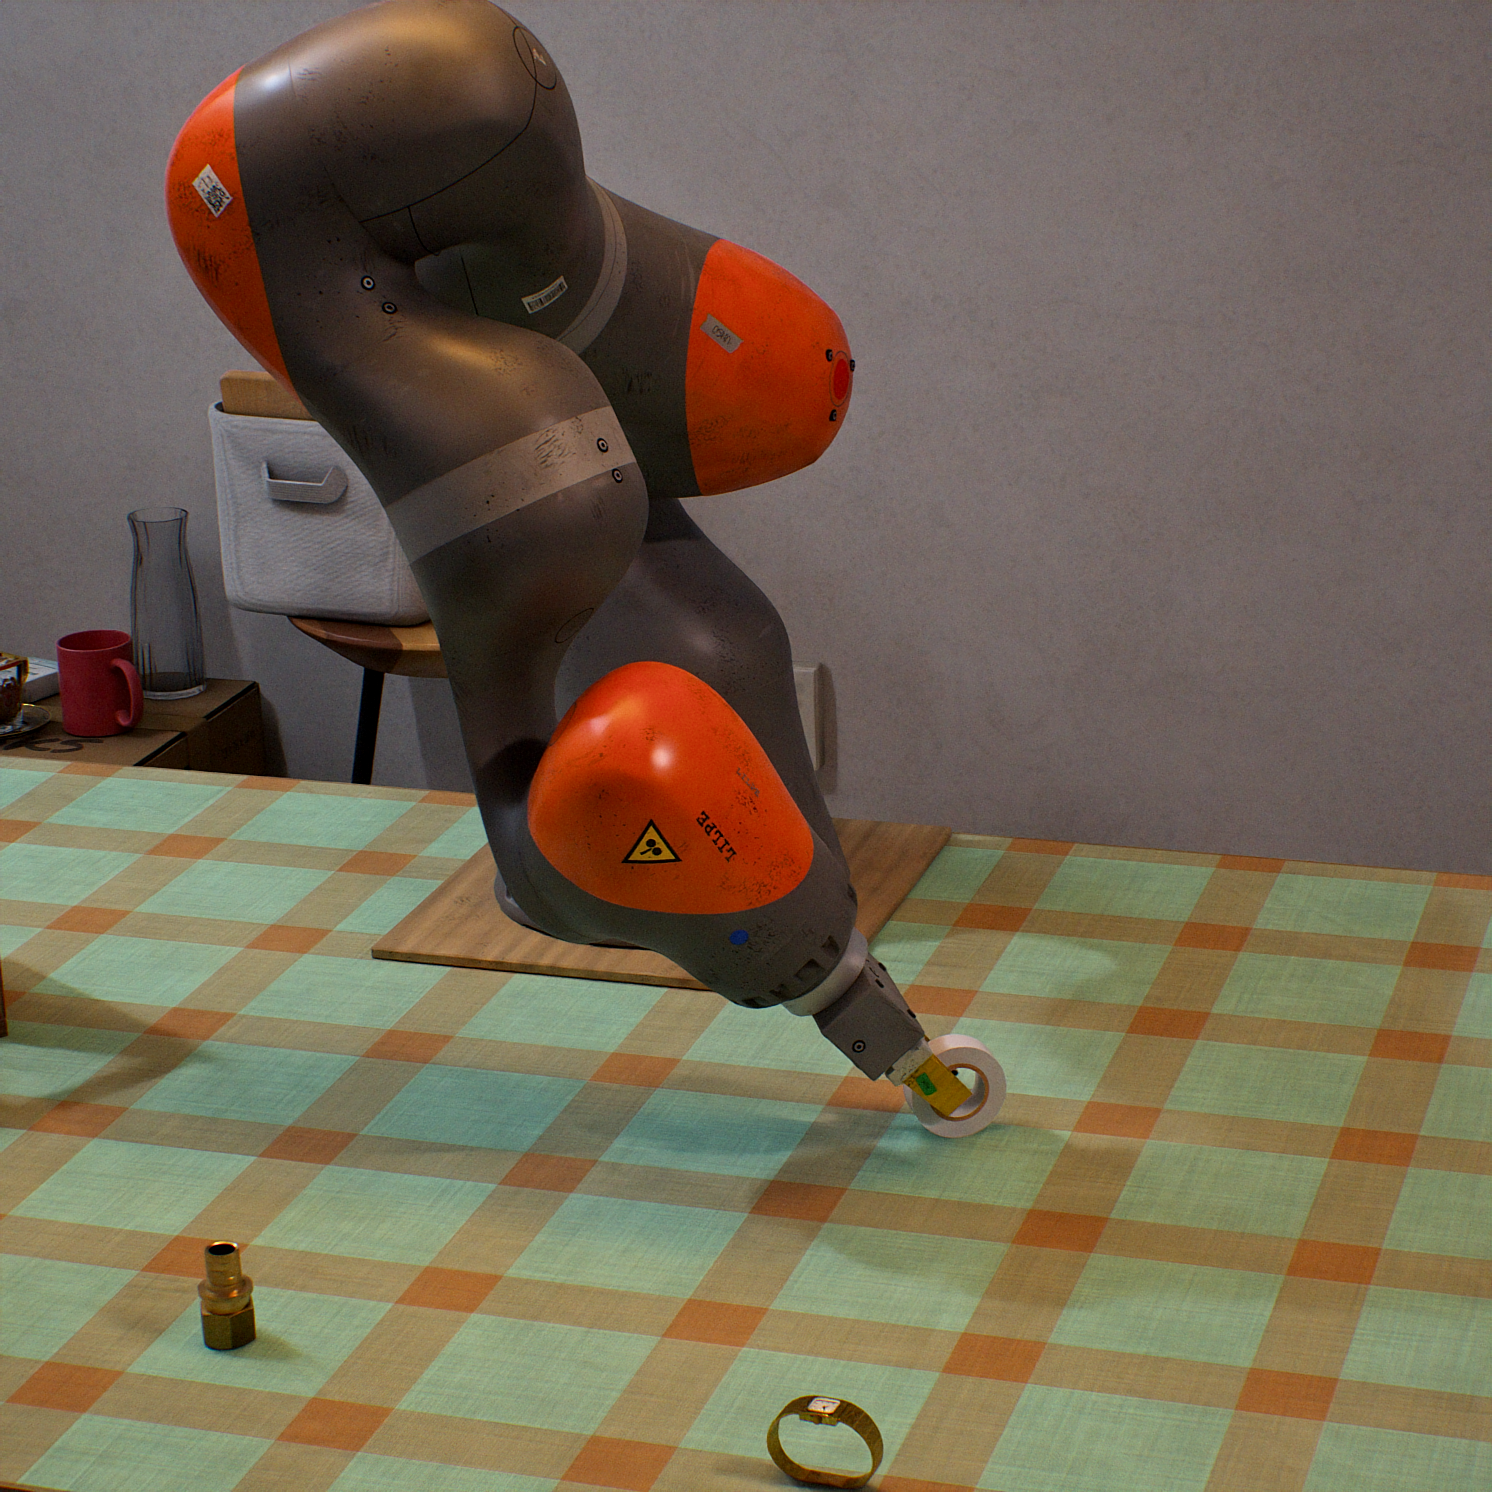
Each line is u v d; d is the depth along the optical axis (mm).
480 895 2438
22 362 4048
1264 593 3690
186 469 4027
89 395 4035
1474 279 3525
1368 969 2293
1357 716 3701
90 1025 2262
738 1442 1743
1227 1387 1781
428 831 2588
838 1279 1903
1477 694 3655
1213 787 3773
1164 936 2356
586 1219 1980
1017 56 3594
